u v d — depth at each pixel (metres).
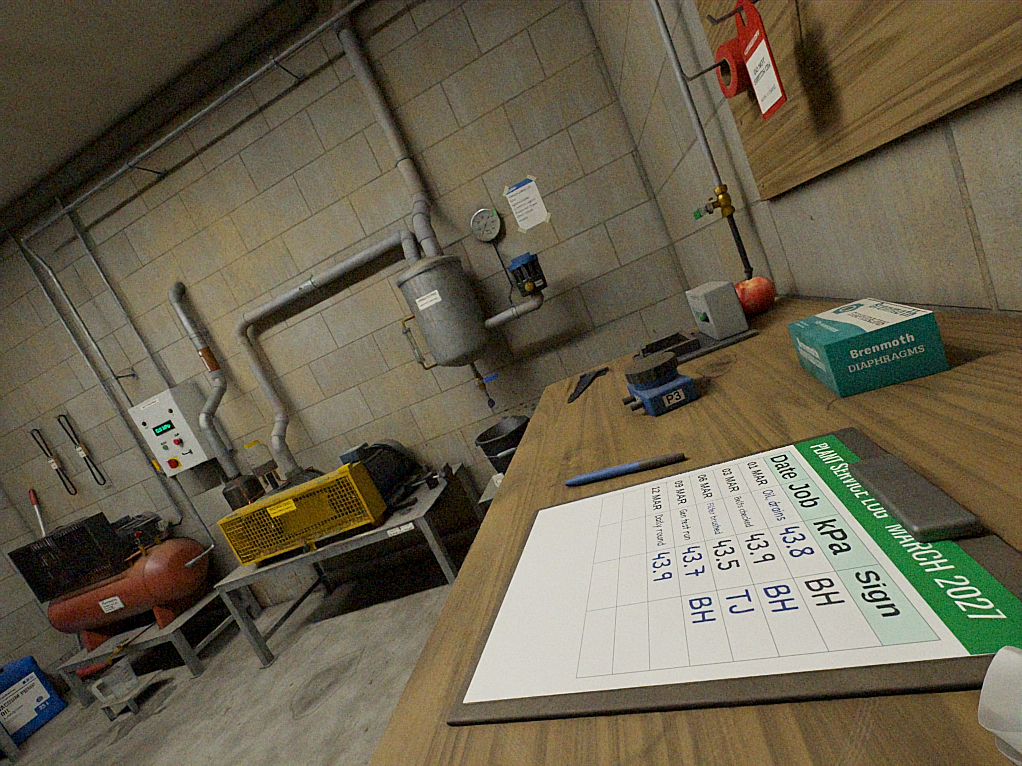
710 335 0.838
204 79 2.018
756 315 0.895
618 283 1.966
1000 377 0.342
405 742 0.252
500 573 0.379
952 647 0.176
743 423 0.455
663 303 1.953
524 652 0.272
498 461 1.909
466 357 1.822
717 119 0.929
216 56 1.985
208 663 2.381
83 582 2.449
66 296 2.352
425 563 2.418
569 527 0.393
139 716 2.153
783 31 0.577
